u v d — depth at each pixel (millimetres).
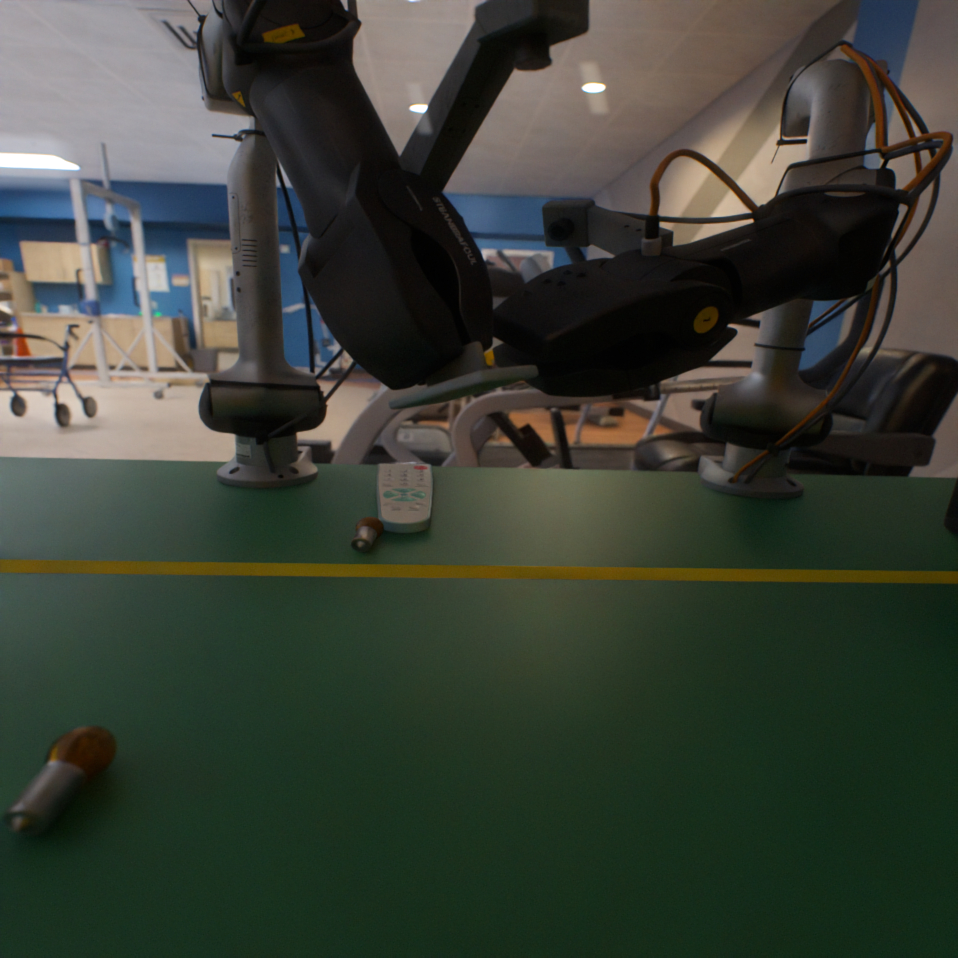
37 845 212
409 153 347
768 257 374
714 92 4506
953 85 2487
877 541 550
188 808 230
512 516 590
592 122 5251
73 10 3570
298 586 423
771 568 480
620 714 293
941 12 2558
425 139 334
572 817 231
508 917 191
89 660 326
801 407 660
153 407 5670
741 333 4137
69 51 4137
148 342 7115
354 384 8190
